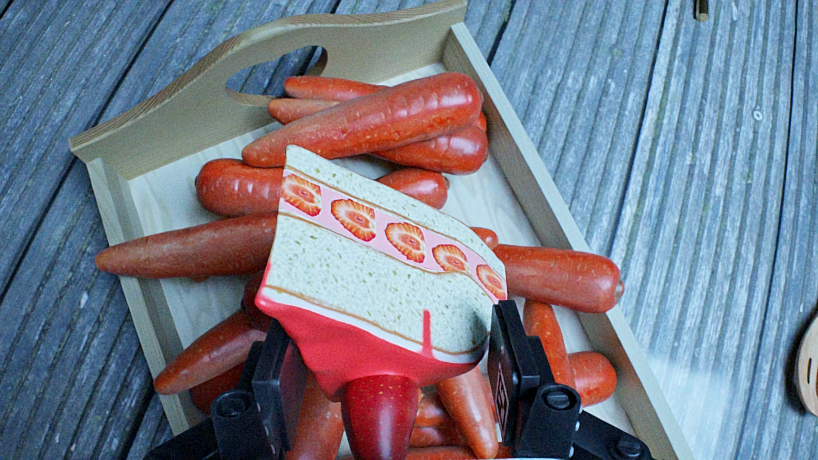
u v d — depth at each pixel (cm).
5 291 38.8
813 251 45.1
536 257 34.8
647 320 42.2
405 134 33.7
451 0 39.3
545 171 38.5
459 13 40.1
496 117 40.3
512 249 35.9
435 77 33.8
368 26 36.7
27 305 38.7
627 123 47.0
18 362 37.5
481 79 40.1
